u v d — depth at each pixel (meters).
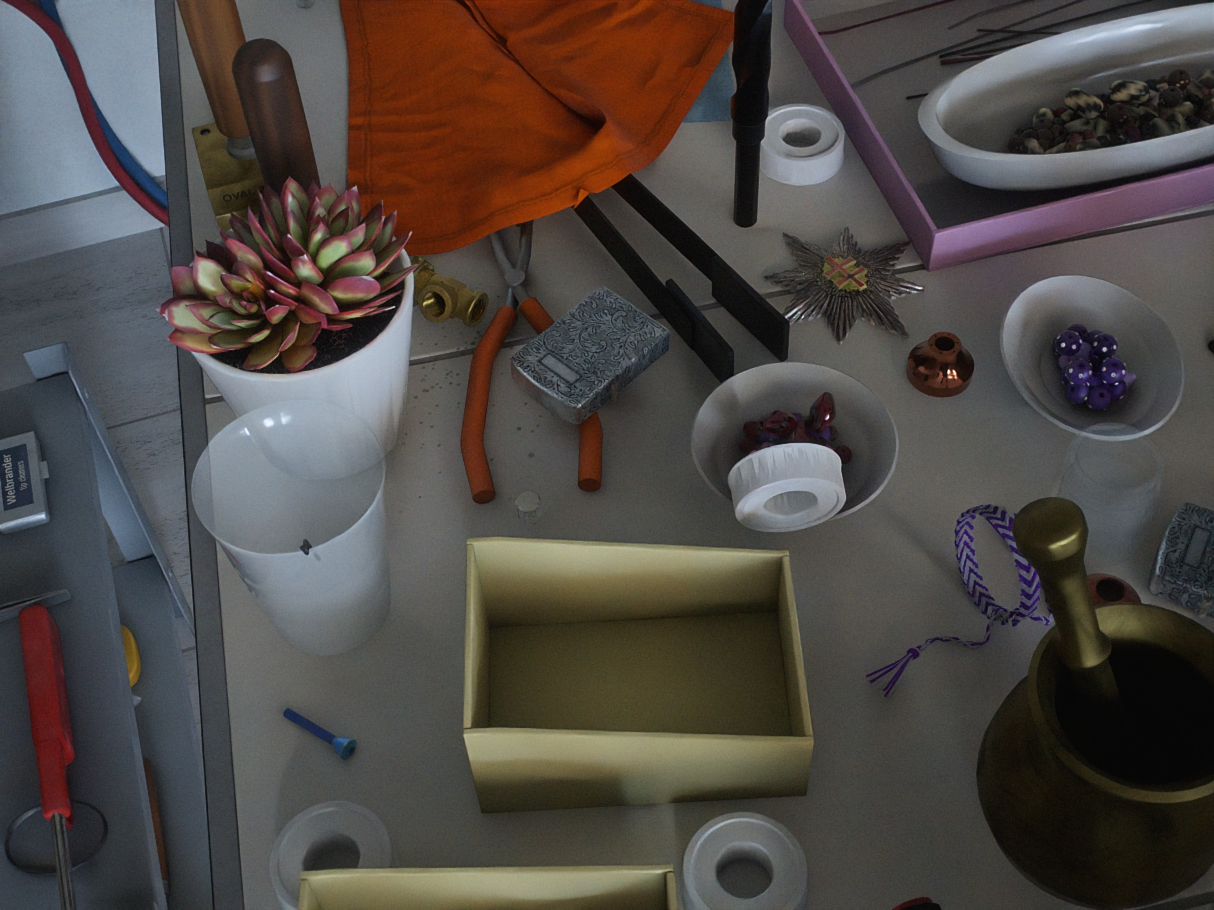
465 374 0.742
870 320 0.750
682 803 0.604
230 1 0.721
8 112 1.727
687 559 0.619
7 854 1.006
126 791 1.035
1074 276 0.740
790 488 0.625
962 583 0.660
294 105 0.680
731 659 0.639
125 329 1.798
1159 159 0.769
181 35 0.909
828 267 0.763
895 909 0.510
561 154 0.796
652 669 0.637
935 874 0.583
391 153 0.838
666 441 0.713
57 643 1.089
